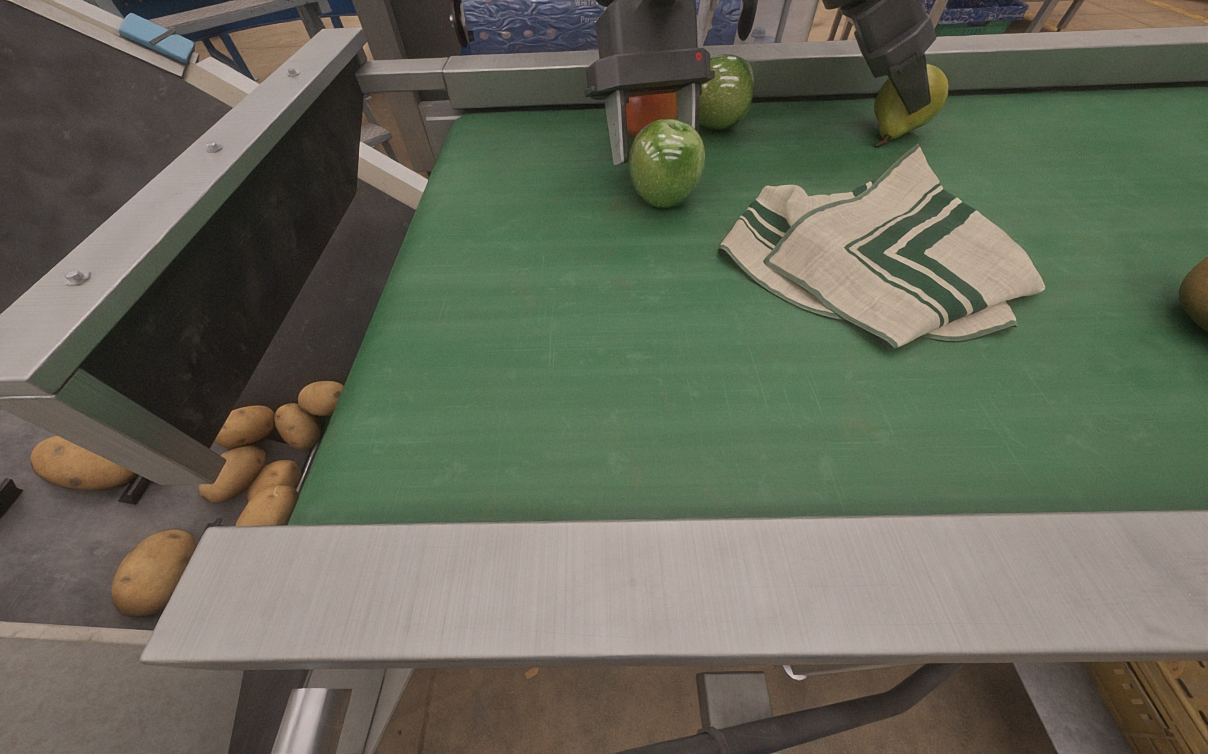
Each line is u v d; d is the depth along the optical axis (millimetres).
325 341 816
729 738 149
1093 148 497
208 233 351
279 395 806
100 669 489
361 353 357
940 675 244
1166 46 552
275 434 818
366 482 279
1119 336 331
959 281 340
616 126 417
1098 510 254
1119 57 562
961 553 196
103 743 442
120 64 702
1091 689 732
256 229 401
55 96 660
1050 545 197
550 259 408
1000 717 836
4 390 235
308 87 461
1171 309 346
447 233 438
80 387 254
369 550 205
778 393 310
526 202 467
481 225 444
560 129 567
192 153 374
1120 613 180
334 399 750
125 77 705
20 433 611
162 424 301
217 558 205
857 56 559
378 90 590
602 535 206
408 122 1801
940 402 301
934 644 176
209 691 529
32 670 458
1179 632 175
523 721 855
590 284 385
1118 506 255
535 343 346
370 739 474
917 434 287
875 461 277
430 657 179
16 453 601
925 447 281
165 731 476
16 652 463
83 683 472
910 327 325
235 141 385
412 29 1809
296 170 457
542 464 283
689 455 283
